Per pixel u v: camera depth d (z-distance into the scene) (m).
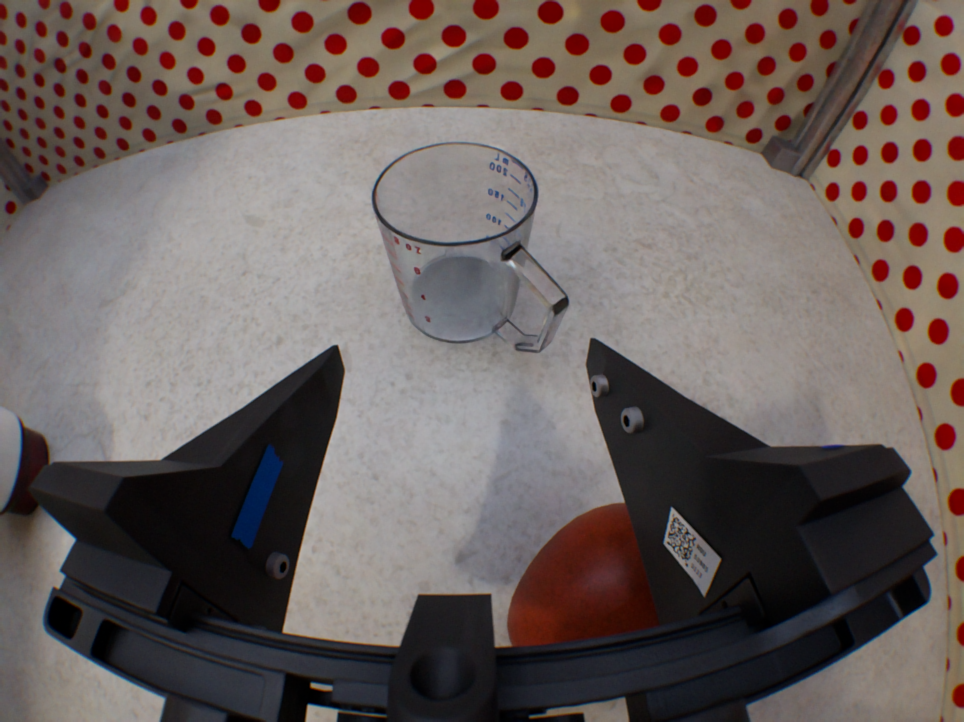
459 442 0.177
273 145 0.290
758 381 0.196
